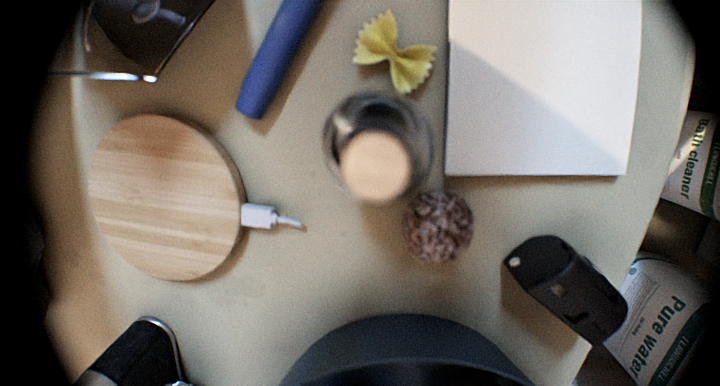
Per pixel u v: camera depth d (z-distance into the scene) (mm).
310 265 189
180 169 162
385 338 163
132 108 164
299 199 178
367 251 186
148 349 181
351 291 194
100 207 169
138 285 196
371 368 208
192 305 199
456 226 146
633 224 180
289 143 169
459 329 184
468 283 192
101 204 168
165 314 202
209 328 204
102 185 165
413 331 169
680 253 436
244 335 205
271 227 174
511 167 163
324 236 184
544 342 205
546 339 204
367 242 185
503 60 148
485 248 185
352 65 157
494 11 141
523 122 156
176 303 199
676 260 440
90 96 161
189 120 166
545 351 207
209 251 176
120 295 199
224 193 166
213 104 163
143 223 171
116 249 177
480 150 161
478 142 160
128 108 164
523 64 148
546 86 151
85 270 194
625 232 181
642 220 179
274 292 195
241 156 171
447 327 182
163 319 203
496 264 188
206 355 211
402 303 196
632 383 464
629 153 168
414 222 151
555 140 159
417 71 149
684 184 302
